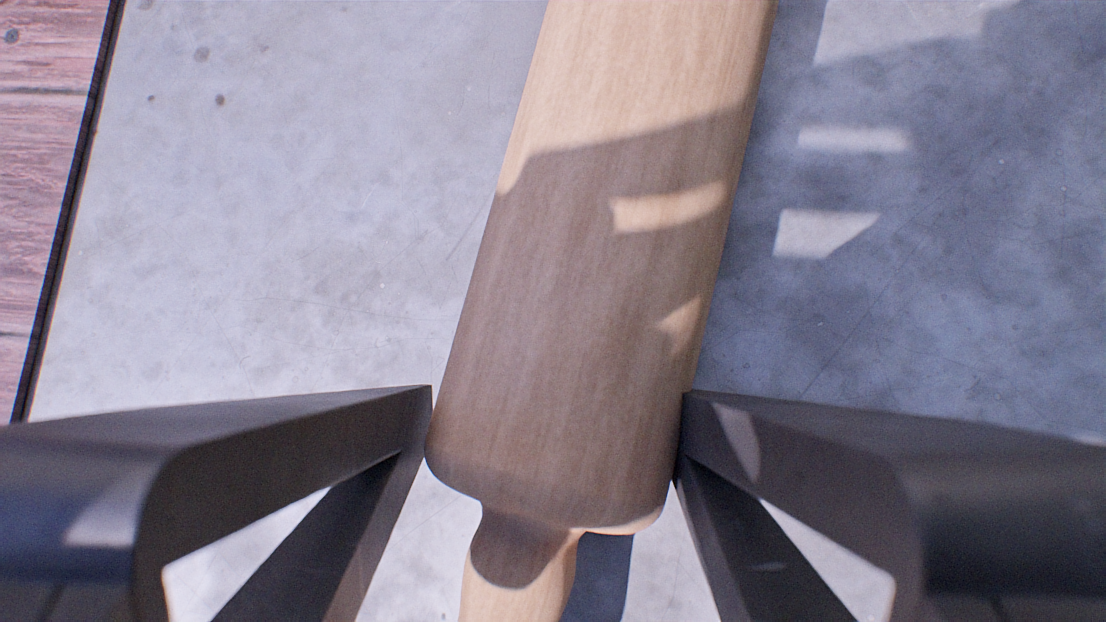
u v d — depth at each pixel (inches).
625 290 4.08
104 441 2.22
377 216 6.14
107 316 6.32
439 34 6.40
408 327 5.90
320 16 6.62
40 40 6.87
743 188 5.73
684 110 4.29
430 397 4.99
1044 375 5.15
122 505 2.02
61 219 6.48
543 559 4.30
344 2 6.61
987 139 5.53
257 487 2.67
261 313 6.11
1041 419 5.09
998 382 5.18
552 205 4.23
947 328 5.30
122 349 6.23
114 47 6.88
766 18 4.76
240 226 6.31
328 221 6.20
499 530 4.37
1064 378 5.13
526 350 4.06
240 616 3.36
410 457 4.59
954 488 2.03
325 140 6.36
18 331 6.28
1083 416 5.06
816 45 5.88
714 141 4.40
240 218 6.32
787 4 5.99
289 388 5.94
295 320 6.06
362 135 6.31
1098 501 2.01
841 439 2.45
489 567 4.31
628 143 4.21
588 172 4.20
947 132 5.59
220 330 6.14
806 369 5.39
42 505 2.03
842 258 5.51
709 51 4.38
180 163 6.52
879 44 5.81
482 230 5.98
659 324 4.16
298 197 6.28
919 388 5.25
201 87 6.65
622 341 4.05
